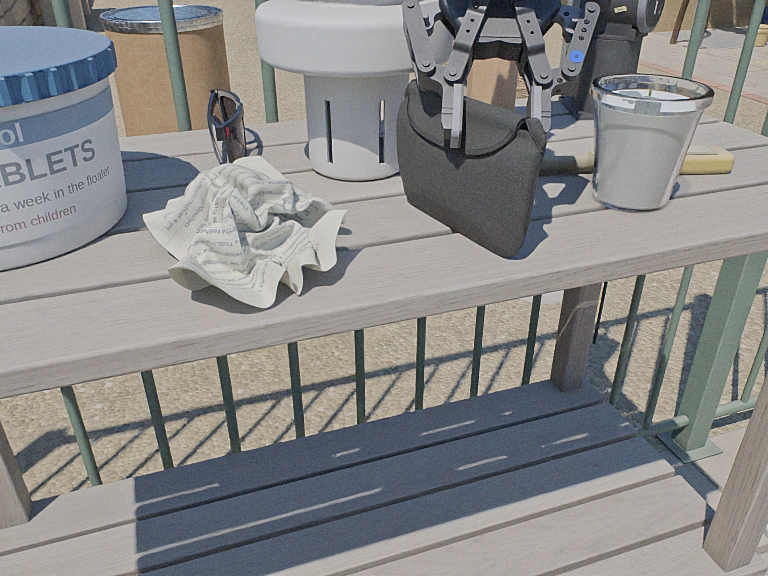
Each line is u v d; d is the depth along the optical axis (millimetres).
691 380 1329
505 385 1581
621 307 1884
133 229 511
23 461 1367
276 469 940
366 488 909
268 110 767
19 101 402
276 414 1492
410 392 1559
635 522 859
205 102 2369
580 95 770
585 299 999
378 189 576
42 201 440
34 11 5781
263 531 847
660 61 4745
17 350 370
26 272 447
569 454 976
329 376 1611
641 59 4805
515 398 1073
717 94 3948
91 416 1486
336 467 947
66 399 861
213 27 2307
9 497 831
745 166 625
